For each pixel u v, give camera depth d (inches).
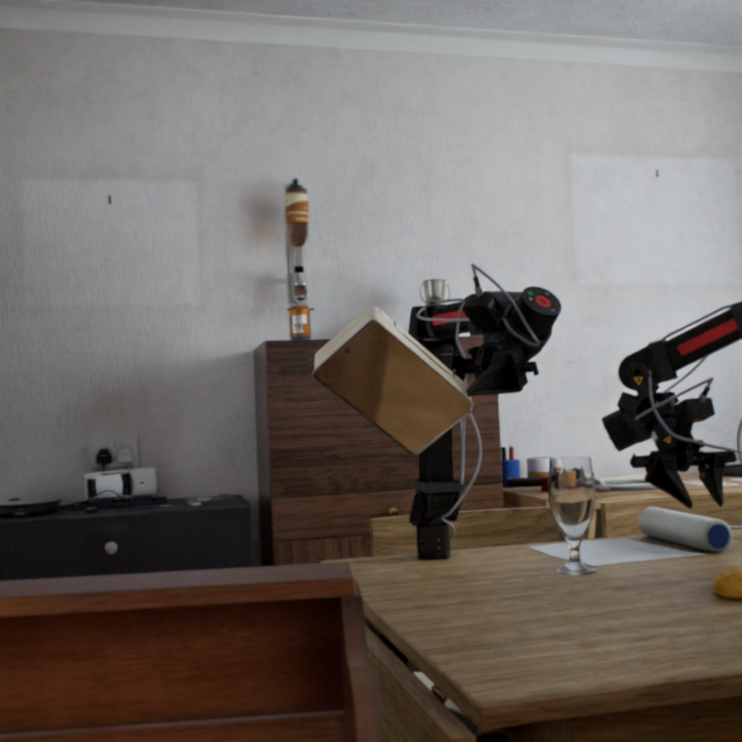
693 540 61.40
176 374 116.12
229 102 119.67
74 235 113.97
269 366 103.45
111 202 115.29
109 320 114.45
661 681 33.24
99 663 29.65
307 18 119.88
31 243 112.67
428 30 124.84
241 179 119.51
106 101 115.81
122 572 98.19
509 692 32.65
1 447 110.55
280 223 120.47
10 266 111.92
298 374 104.21
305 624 30.29
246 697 30.00
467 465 108.62
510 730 38.00
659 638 39.20
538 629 41.65
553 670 35.13
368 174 123.81
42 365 112.21
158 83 117.53
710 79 137.86
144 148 116.66
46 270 112.93
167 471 115.20
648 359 54.59
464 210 126.95
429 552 62.21
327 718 29.51
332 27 122.12
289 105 121.63
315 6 116.87
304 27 121.41
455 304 57.59
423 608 47.07
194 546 100.19
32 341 112.08
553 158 130.73
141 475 109.71
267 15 118.58
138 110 116.73
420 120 126.07
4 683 29.36
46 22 114.13
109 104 115.88
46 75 114.18
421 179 125.64
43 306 112.61
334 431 104.88
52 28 114.36
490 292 53.11
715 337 53.46
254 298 119.09
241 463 117.53
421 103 126.24
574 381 129.66
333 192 122.47
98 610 27.68
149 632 29.83
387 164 124.55
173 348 116.20
